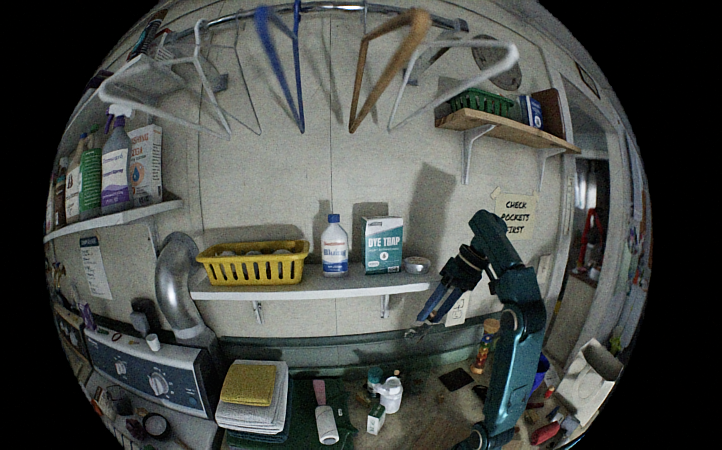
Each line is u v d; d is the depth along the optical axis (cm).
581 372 33.8
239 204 55.7
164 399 45.2
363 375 70.6
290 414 48.9
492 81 53.1
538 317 23.8
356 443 46.5
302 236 59.4
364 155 56.2
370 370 62.3
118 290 56.3
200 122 49.1
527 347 24.2
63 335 34.8
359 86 35.4
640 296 76.5
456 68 52.0
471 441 27.1
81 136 29.2
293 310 64.1
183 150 50.2
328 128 53.7
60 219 27.3
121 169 32.0
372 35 20.5
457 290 46.7
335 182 57.1
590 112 67.9
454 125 51.4
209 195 54.1
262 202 56.3
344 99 52.2
